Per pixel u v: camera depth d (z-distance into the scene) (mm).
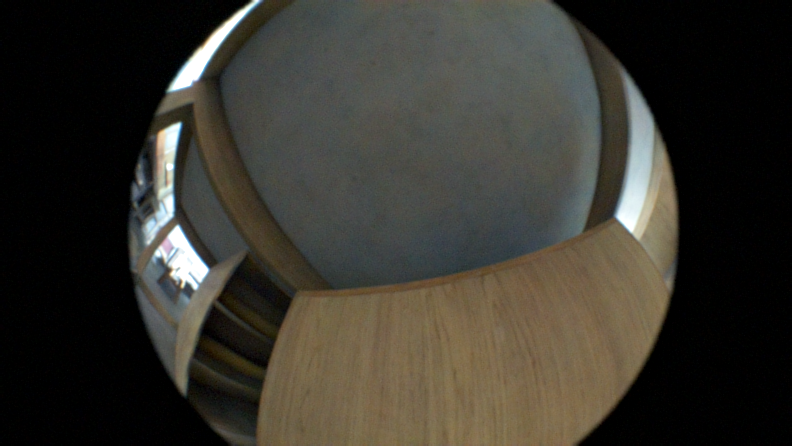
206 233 405
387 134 228
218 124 126
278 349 198
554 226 318
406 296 248
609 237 135
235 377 101
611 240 128
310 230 357
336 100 186
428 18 81
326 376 154
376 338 200
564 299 134
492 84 155
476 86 163
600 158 163
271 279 330
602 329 60
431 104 193
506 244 363
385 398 122
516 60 108
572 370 56
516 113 179
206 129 96
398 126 219
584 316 96
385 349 182
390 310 234
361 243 375
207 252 500
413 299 239
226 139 165
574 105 118
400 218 328
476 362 133
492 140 219
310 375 155
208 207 305
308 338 217
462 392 108
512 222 321
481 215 315
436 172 266
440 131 221
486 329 163
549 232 332
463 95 177
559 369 70
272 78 129
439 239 359
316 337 217
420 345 176
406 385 133
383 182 281
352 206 314
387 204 309
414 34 109
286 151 234
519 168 242
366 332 211
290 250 374
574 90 93
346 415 100
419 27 98
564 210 284
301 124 205
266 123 189
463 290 223
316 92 171
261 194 291
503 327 155
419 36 112
